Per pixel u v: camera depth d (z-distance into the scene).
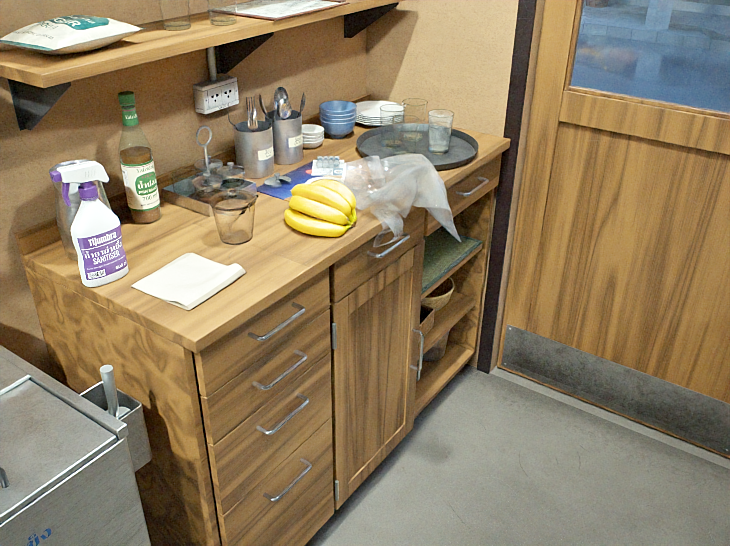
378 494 2.045
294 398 1.531
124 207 1.611
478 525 1.950
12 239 1.438
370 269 1.640
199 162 1.701
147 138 1.649
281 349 1.431
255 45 1.669
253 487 1.501
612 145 1.986
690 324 2.073
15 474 1.059
